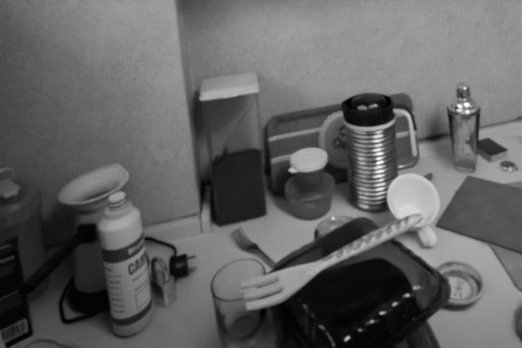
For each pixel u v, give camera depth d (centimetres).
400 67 117.7
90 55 86.3
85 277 75.9
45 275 63.8
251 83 95.8
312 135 111.1
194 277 82.0
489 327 67.3
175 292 77.2
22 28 82.7
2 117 83.4
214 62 104.5
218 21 103.8
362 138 94.9
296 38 109.2
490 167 112.1
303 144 110.2
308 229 93.3
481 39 123.4
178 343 68.5
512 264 79.0
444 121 123.1
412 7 116.7
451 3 119.7
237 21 104.9
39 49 83.8
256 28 106.3
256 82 95.7
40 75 84.3
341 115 113.6
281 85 109.5
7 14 81.8
